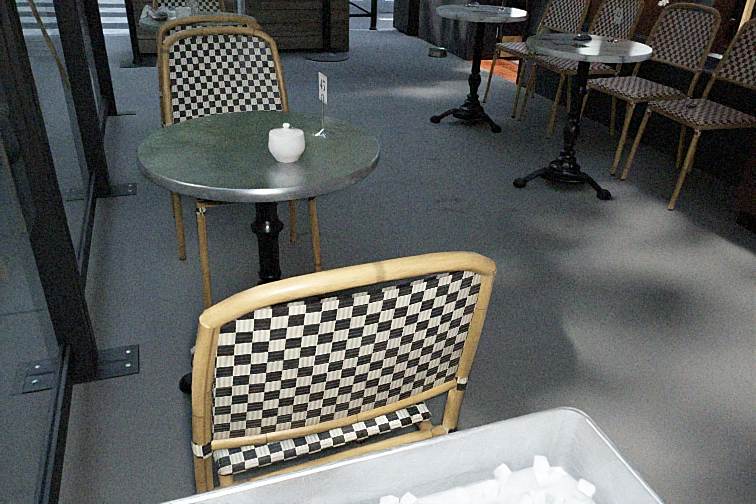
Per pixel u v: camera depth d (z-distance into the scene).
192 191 1.318
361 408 0.961
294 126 1.693
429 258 0.778
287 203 3.026
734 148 3.416
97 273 2.390
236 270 2.448
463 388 1.054
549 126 4.035
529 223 2.926
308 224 2.831
